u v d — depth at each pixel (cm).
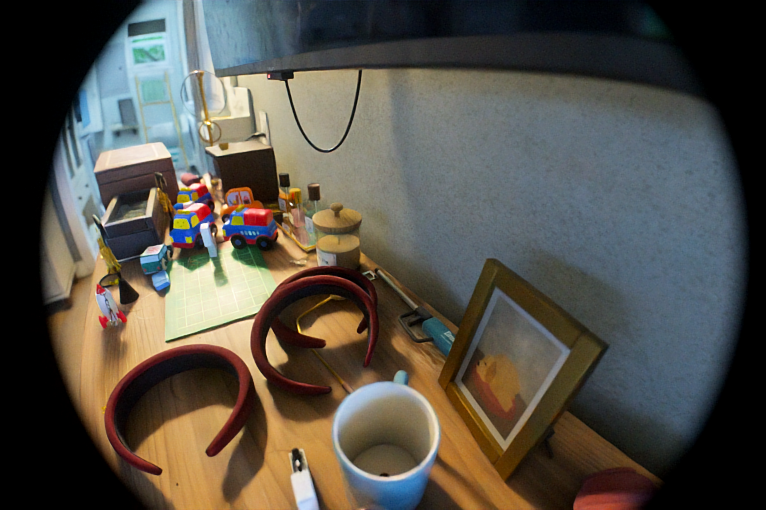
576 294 32.5
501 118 33.8
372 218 62.1
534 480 27.1
